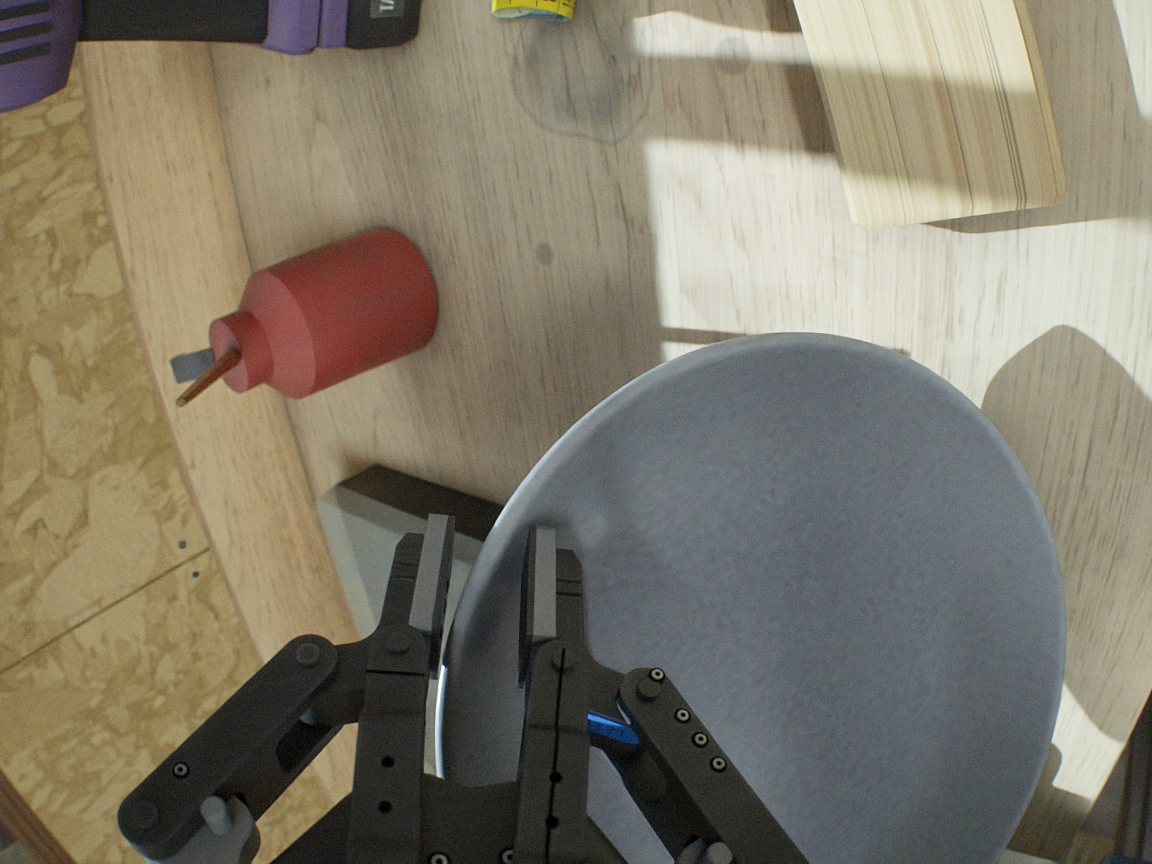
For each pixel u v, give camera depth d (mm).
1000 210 187
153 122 432
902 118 194
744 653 228
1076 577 239
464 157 348
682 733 139
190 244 477
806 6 196
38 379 417
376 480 488
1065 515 235
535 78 304
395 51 347
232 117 465
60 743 447
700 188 280
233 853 109
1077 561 237
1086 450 222
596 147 301
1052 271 209
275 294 338
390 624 150
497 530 176
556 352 363
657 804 140
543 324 361
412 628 150
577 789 121
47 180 396
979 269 225
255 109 444
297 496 591
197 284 488
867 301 256
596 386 356
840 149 210
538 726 133
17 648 418
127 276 444
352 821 108
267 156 455
